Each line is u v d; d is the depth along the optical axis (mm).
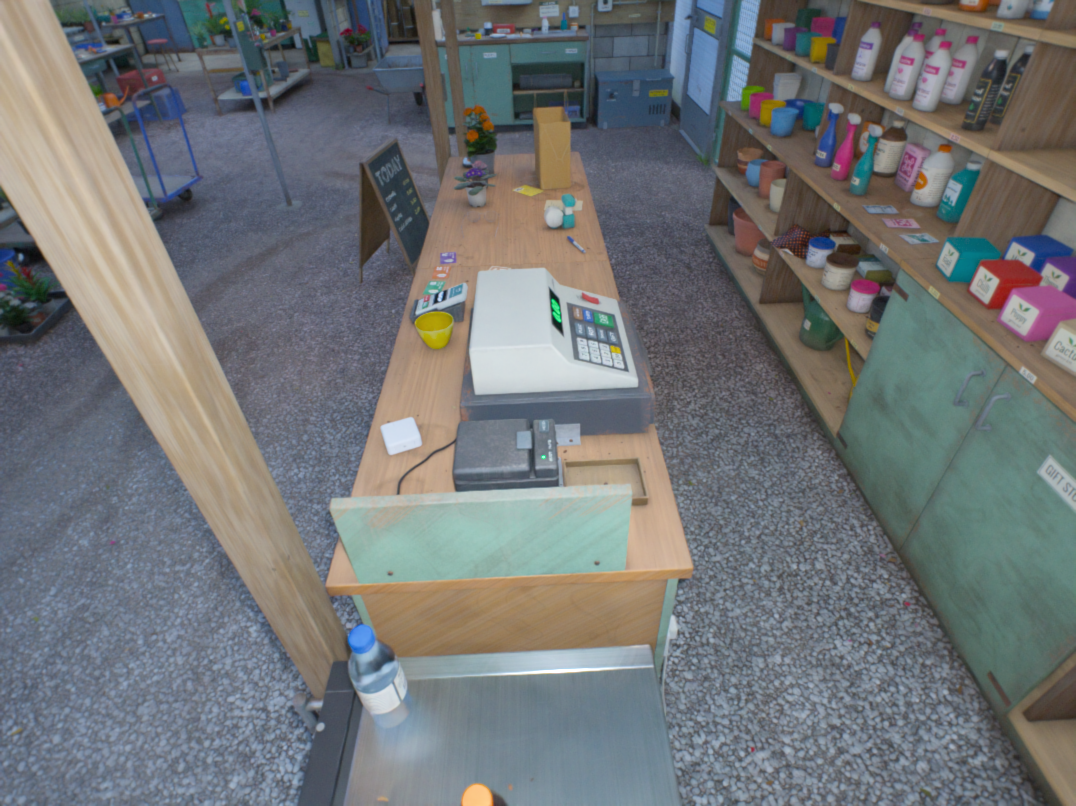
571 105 6803
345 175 5556
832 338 2863
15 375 3142
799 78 3353
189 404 651
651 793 788
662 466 1203
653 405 1247
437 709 881
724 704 1716
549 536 943
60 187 499
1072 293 1645
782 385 2874
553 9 6223
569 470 1196
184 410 656
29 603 2049
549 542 952
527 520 915
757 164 3620
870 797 1525
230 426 717
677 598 1990
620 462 1199
